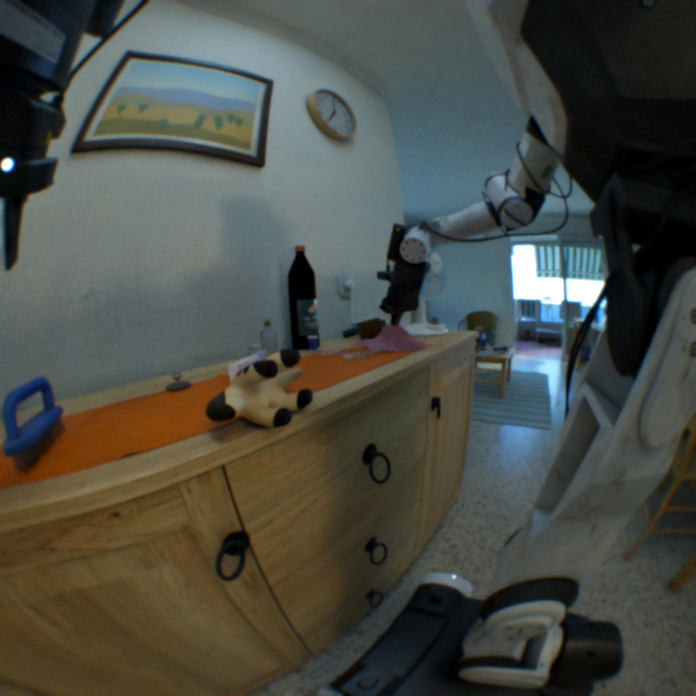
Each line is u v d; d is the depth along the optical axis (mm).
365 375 489
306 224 892
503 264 4055
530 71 81
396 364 559
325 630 418
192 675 122
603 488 110
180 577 197
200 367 642
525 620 119
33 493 82
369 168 1157
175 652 131
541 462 1322
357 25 534
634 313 109
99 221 385
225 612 235
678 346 59
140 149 405
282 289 841
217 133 563
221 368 617
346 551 449
